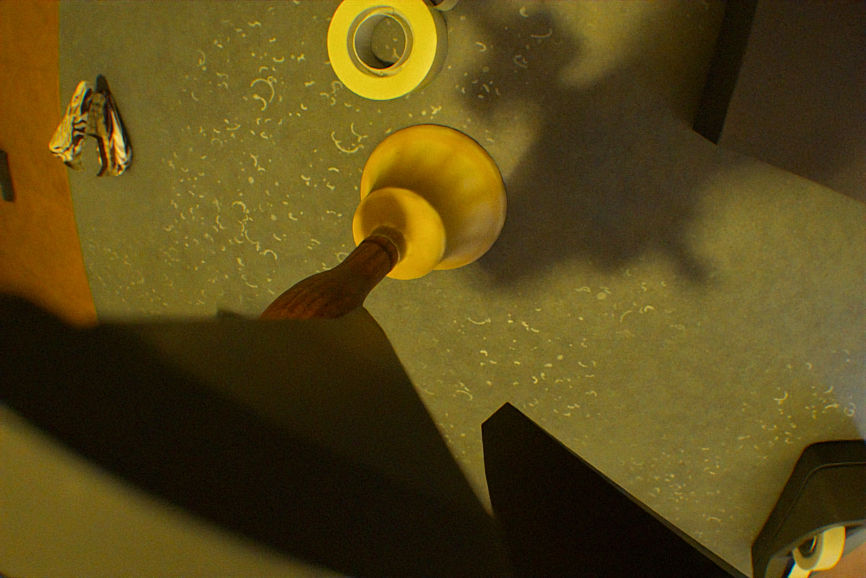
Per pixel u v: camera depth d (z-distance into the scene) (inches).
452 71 7.75
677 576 2.35
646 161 7.67
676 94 6.89
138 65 9.15
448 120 8.27
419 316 10.87
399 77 7.33
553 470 3.50
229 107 9.22
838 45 4.38
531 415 11.62
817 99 4.88
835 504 8.07
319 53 8.12
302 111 8.88
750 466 10.67
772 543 10.67
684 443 10.82
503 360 10.90
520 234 9.11
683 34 6.32
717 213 7.74
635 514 2.80
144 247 12.46
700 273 8.44
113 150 10.32
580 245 8.88
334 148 9.16
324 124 8.92
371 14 7.15
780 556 10.48
